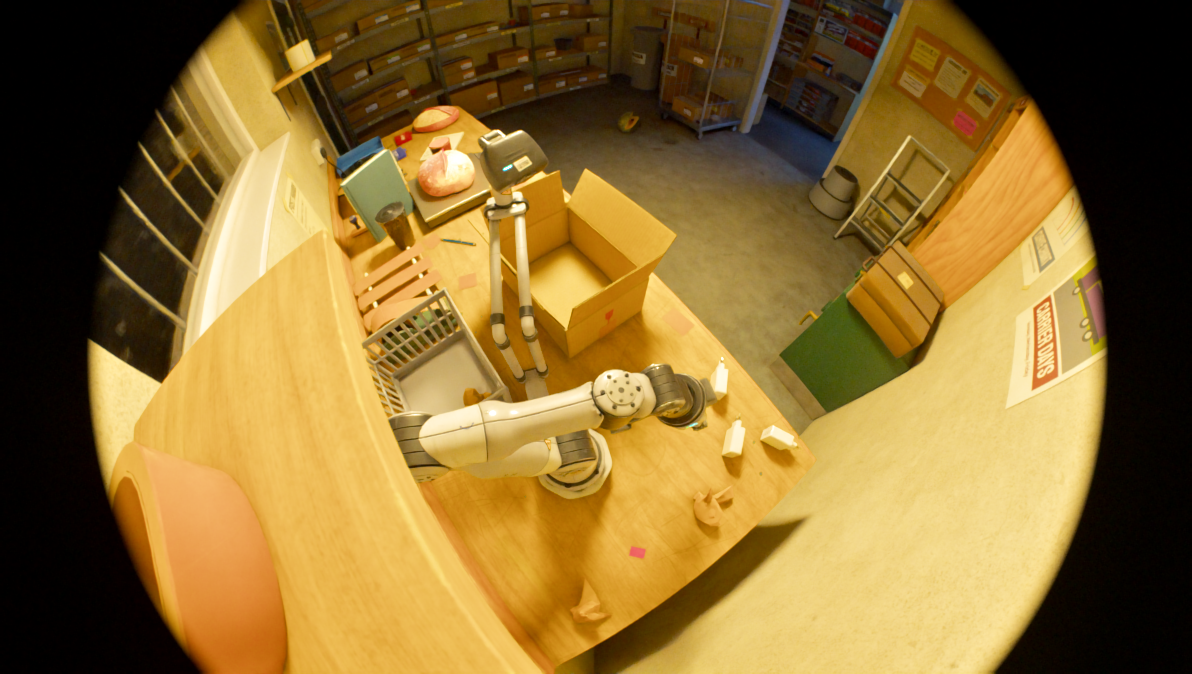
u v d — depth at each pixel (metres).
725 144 2.744
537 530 0.607
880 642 0.223
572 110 2.977
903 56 1.055
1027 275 0.414
